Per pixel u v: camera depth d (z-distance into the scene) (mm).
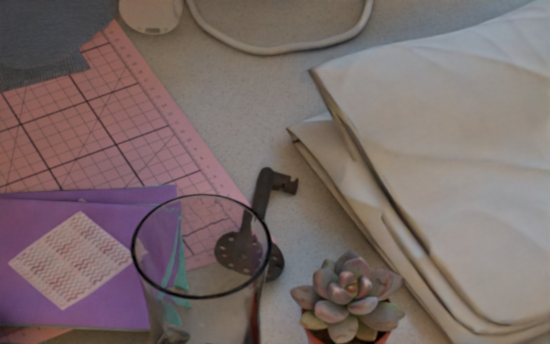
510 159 1106
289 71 1203
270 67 1206
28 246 1059
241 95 1185
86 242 1058
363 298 962
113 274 1038
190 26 1238
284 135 1156
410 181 1089
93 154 1138
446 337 1029
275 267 1069
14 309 1021
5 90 1180
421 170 1093
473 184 1091
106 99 1177
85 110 1169
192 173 1125
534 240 1059
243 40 1227
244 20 1243
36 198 1097
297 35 1231
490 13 1250
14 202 1086
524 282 1037
